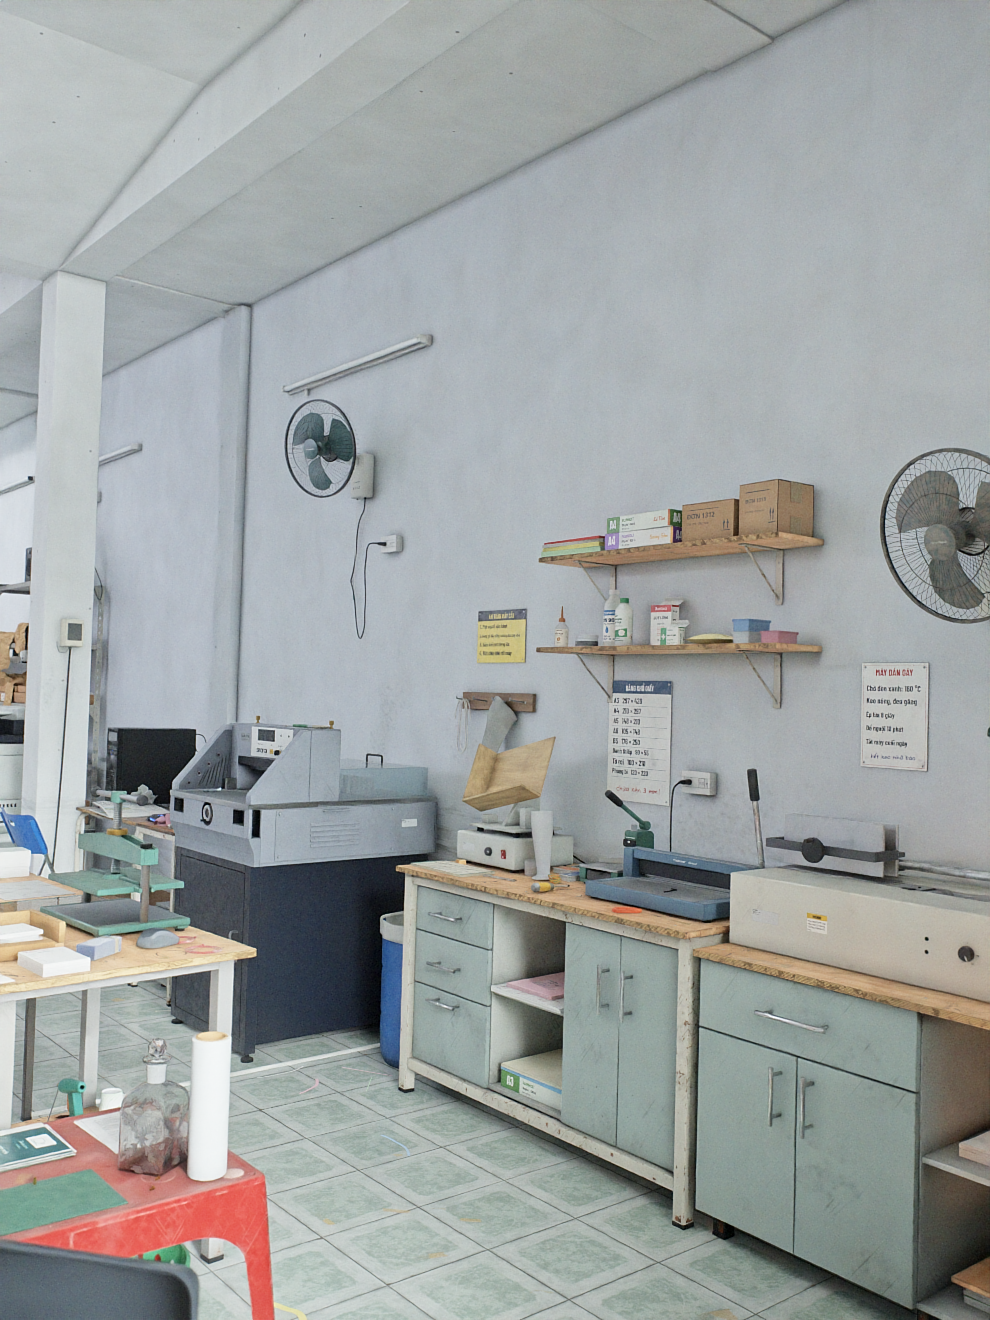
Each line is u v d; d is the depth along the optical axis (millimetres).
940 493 2842
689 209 3998
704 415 3906
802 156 3642
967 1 3233
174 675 7074
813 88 3621
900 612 3311
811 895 2949
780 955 3013
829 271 3546
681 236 4022
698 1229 3085
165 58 4505
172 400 7274
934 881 3084
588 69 3963
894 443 3349
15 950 2688
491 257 4839
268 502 6246
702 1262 2905
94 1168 2161
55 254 5850
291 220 5313
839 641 3462
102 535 8091
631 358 4183
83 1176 2117
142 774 6042
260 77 4325
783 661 3615
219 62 4523
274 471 6209
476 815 4756
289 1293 2701
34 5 4175
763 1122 2886
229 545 6447
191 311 6727
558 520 4448
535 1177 3389
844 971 2853
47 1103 3874
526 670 4554
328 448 5326
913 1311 2698
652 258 4124
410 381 5258
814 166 3605
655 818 3998
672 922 3207
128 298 6531
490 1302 2686
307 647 5862
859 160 3481
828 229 3555
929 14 3322
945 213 3256
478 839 4138
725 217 3873
